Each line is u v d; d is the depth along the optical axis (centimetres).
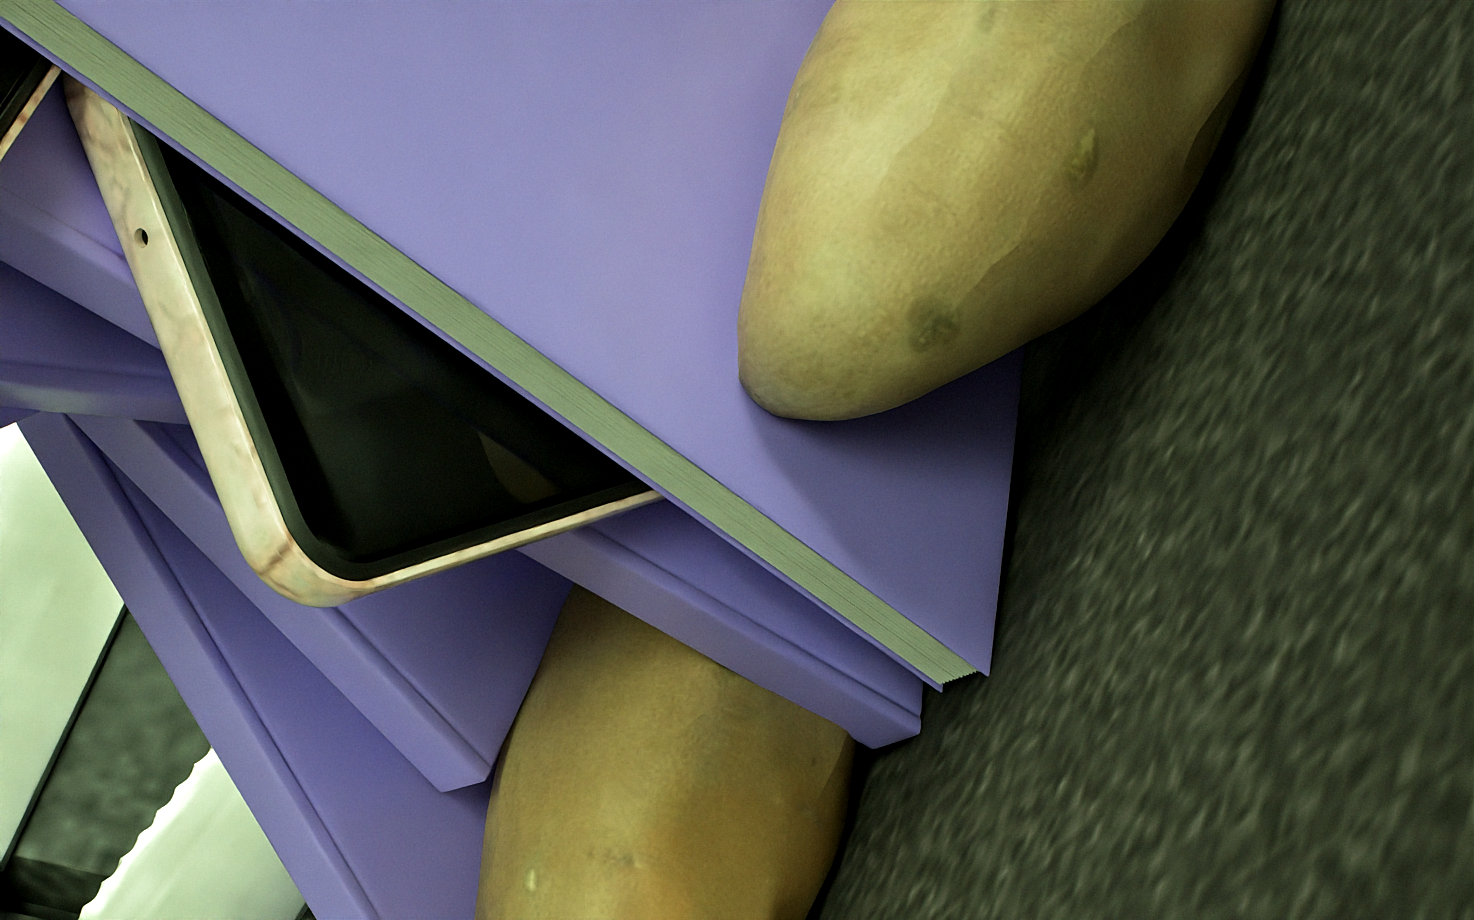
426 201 40.5
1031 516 48.5
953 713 47.5
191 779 59.7
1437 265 37.1
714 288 44.2
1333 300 40.0
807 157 43.0
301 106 39.3
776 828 47.6
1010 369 48.9
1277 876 33.4
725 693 47.5
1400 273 38.2
